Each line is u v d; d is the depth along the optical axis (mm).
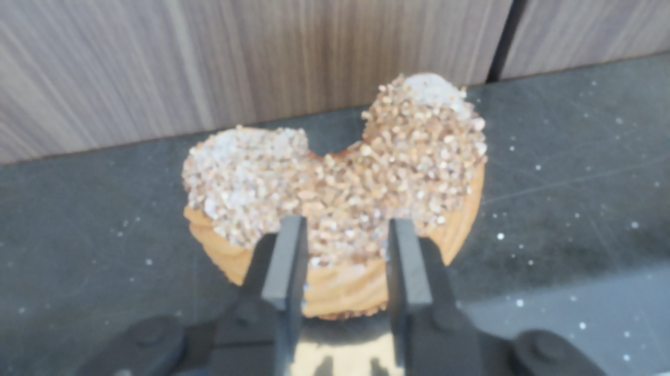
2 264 230
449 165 163
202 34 221
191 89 249
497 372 82
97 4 198
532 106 275
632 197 234
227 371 76
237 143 169
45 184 259
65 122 252
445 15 240
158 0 202
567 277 211
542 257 217
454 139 167
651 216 227
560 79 288
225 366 77
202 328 91
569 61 289
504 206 235
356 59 254
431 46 256
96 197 251
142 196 250
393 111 175
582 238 222
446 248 178
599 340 194
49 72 223
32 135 255
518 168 249
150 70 233
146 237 235
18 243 236
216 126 278
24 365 200
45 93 233
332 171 161
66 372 197
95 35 211
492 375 81
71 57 218
